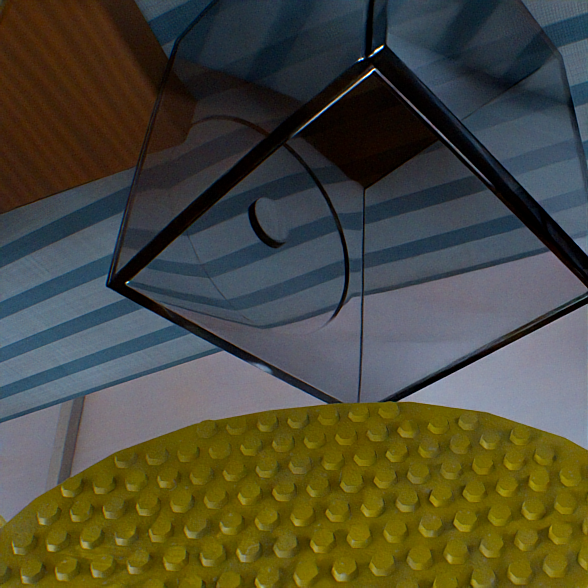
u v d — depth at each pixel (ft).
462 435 0.303
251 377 1.708
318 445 0.288
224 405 1.688
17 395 0.944
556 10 0.606
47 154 0.568
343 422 0.304
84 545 0.226
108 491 0.250
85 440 1.762
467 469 0.289
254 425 0.295
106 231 0.722
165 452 0.271
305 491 0.267
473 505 0.272
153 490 0.255
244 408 1.667
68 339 0.860
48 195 0.605
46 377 0.919
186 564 0.229
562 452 0.304
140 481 0.255
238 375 1.722
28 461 1.787
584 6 0.607
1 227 0.684
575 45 0.639
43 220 0.690
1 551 0.217
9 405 0.962
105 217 0.706
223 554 0.234
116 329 0.860
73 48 0.494
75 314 0.822
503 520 0.265
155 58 0.549
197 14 0.547
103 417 1.783
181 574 0.226
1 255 0.717
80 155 0.578
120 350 0.897
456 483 0.281
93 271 0.768
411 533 0.257
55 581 0.212
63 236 0.715
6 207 0.604
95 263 0.758
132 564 0.222
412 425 0.304
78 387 0.953
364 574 0.238
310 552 0.243
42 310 0.805
